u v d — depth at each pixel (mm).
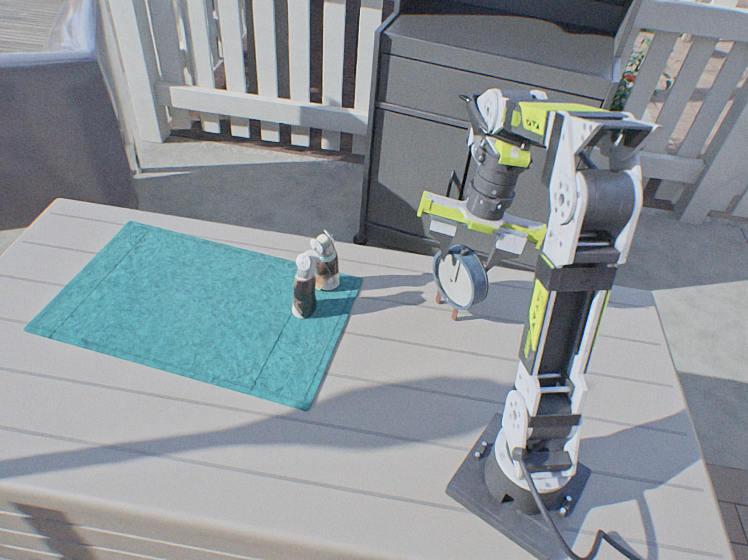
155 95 2181
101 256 962
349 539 658
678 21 1740
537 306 581
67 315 862
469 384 835
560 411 621
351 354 857
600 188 496
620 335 933
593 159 2099
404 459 738
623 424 805
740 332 1782
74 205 1061
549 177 544
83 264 950
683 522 707
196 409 766
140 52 2043
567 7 1546
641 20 1754
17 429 723
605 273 552
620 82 2182
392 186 1698
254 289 935
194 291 921
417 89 1472
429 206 815
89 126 1303
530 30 1500
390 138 1593
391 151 1620
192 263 968
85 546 846
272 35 1994
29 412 743
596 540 650
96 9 1427
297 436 749
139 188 2071
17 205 1373
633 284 1908
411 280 988
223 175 2175
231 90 2163
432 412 794
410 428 772
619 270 1956
